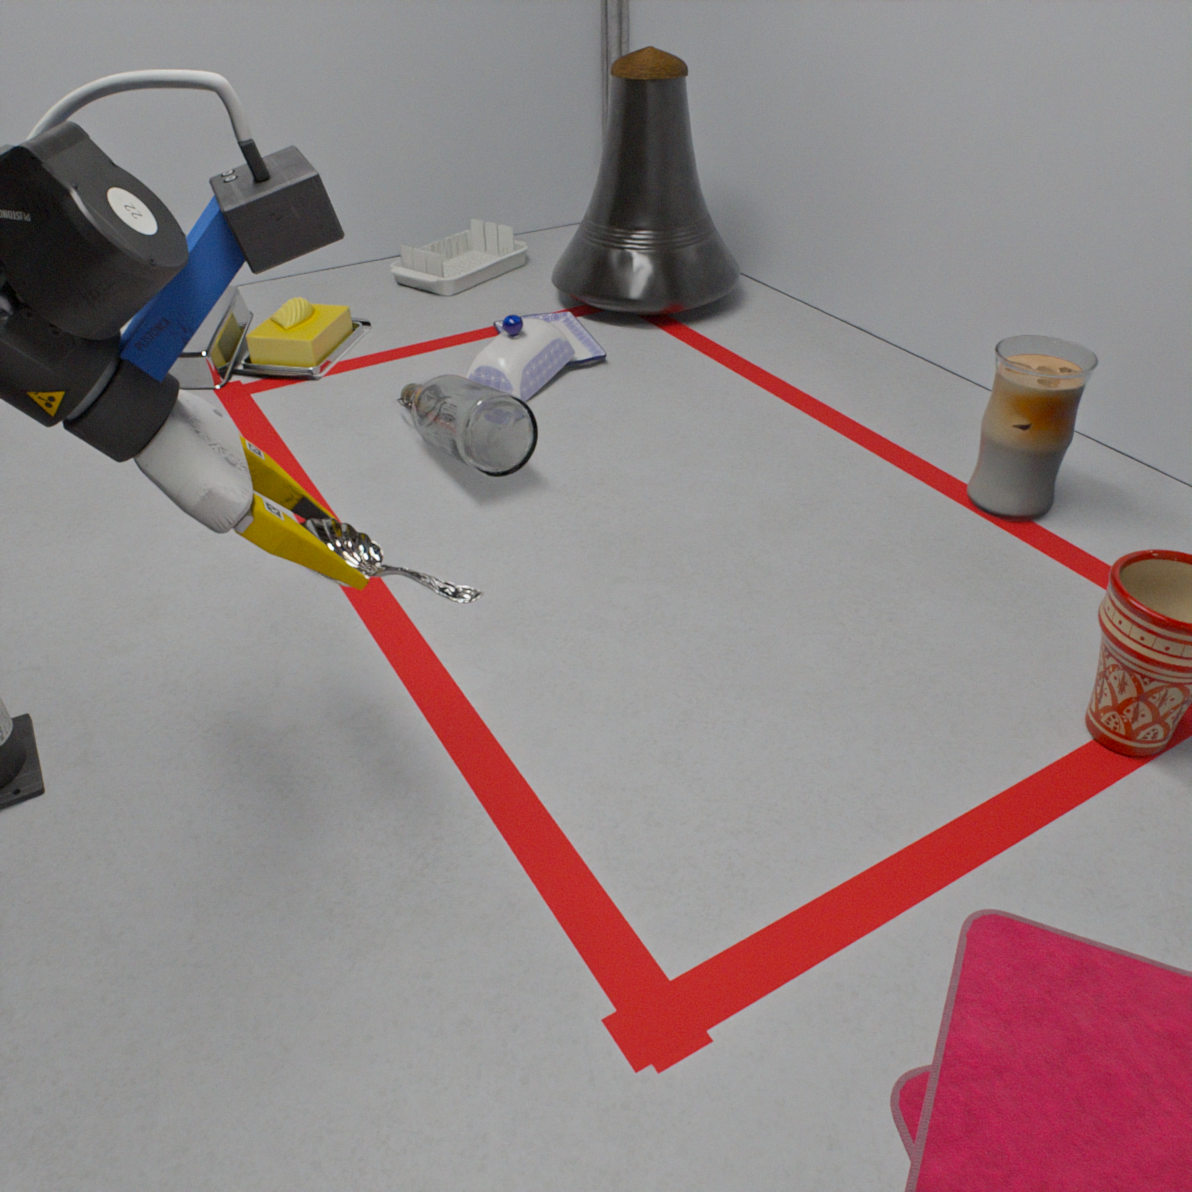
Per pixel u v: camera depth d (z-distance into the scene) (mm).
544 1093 466
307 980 515
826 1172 436
